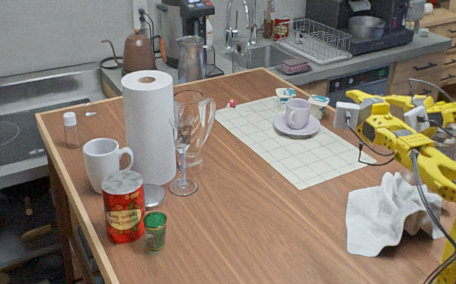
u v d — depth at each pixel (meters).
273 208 1.113
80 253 1.641
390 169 1.274
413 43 2.570
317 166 1.277
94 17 2.158
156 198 1.114
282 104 1.566
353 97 0.870
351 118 0.762
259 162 1.291
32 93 2.047
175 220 1.068
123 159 1.292
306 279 0.920
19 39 2.026
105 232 1.029
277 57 2.461
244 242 1.008
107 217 0.984
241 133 1.434
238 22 2.574
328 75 2.229
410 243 1.019
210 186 1.187
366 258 0.975
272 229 1.047
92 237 1.015
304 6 2.778
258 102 1.635
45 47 2.093
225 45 2.446
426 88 2.716
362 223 1.044
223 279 0.915
